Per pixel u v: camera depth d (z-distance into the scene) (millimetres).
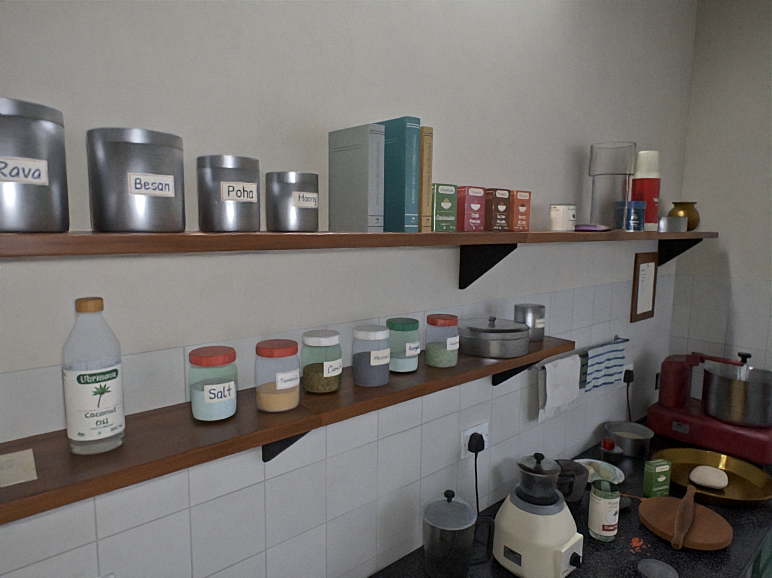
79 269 768
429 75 1210
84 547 811
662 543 1385
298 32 970
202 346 907
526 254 1559
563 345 1366
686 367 2066
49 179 606
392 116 1147
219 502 960
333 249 1076
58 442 725
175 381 881
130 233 637
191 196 868
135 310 826
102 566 832
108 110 772
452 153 1292
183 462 700
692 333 2366
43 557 775
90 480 624
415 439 1308
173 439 740
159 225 686
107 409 689
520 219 1387
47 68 716
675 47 2143
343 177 971
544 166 1576
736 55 2162
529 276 1582
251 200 786
